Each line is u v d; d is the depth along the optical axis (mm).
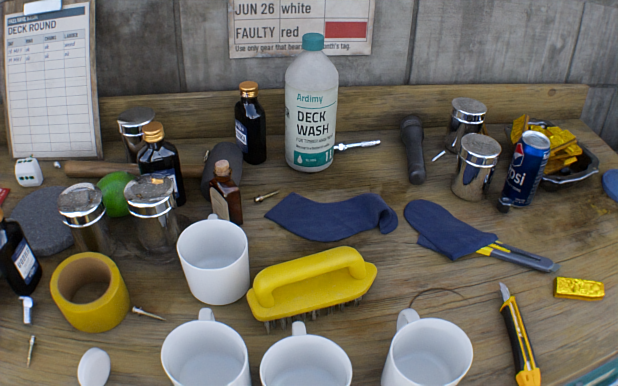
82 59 691
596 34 890
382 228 604
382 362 422
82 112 705
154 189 525
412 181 706
